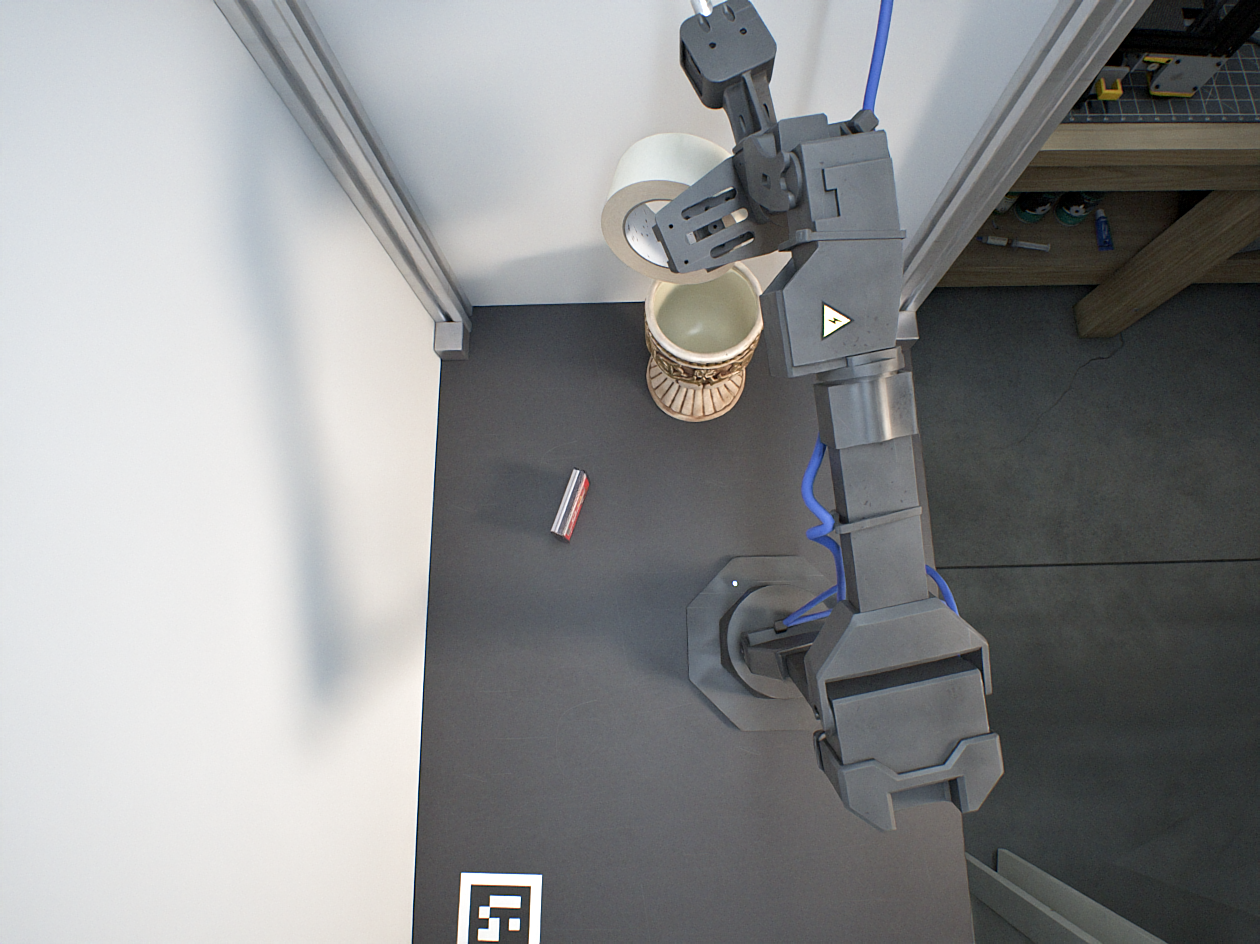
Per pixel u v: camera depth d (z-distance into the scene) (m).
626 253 0.596
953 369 1.706
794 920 0.769
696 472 0.892
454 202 0.728
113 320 0.361
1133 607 1.563
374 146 0.621
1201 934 1.402
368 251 0.699
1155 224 1.551
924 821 0.790
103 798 0.346
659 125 0.624
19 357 0.305
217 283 0.452
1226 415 1.664
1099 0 0.456
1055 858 1.445
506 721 0.826
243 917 0.461
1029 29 0.526
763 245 0.457
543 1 0.499
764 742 0.814
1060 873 1.438
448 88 0.577
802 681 0.595
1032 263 1.539
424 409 0.865
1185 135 0.982
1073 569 1.586
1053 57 0.510
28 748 0.304
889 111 0.610
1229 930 1.403
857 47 0.542
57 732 0.320
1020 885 1.313
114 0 0.361
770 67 0.401
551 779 0.809
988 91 0.587
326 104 0.539
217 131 0.452
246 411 0.483
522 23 0.517
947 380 1.699
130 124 0.374
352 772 0.636
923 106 0.604
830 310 0.345
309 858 0.552
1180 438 1.653
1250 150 0.978
